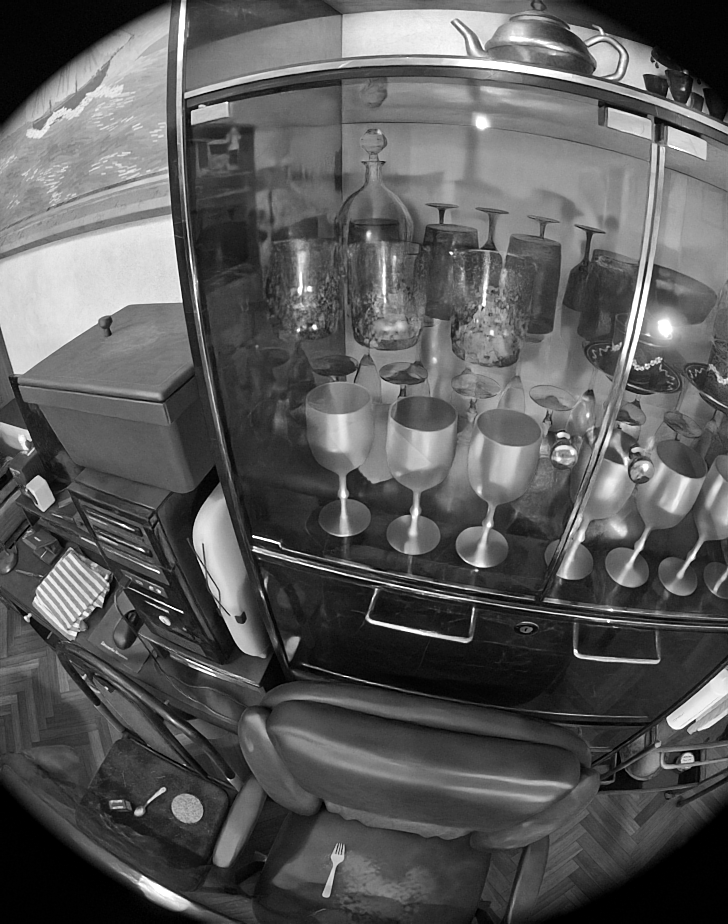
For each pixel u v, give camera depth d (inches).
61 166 27.17
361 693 20.23
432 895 23.75
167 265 32.35
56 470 42.91
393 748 17.28
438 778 16.22
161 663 34.59
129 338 21.91
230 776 29.42
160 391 16.85
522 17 9.52
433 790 16.18
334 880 25.29
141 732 30.96
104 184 28.02
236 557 24.67
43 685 53.47
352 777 17.07
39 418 38.13
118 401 17.55
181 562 23.83
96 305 36.71
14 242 31.78
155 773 32.47
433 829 25.32
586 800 15.97
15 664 55.03
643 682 21.48
